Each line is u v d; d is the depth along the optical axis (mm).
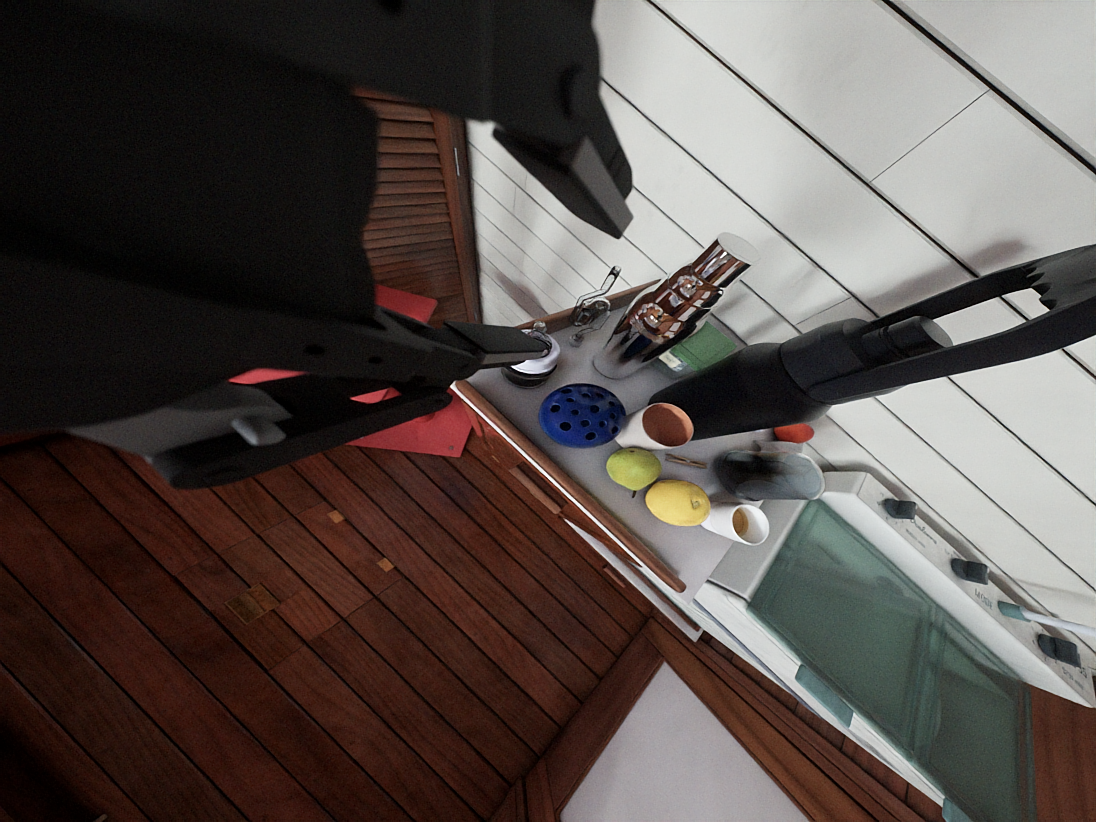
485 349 76
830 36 216
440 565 928
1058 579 382
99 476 756
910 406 354
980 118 200
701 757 625
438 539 949
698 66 271
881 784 462
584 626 991
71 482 735
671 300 227
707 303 221
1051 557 369
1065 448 289
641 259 461
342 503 903
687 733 679
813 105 243
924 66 200
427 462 1033
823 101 238
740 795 544
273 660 728
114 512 739
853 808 459
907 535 390
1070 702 439
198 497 801
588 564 1076
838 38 214
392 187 522
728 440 421
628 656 961
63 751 587
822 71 228
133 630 675
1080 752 400
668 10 259
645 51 288
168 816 596
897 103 217
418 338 56
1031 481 326
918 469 403
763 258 347
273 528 827
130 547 724
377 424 69
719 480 385
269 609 761
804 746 545
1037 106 185
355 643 788
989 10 175
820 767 511
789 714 598
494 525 1022
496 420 285
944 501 411
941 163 222
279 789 654
